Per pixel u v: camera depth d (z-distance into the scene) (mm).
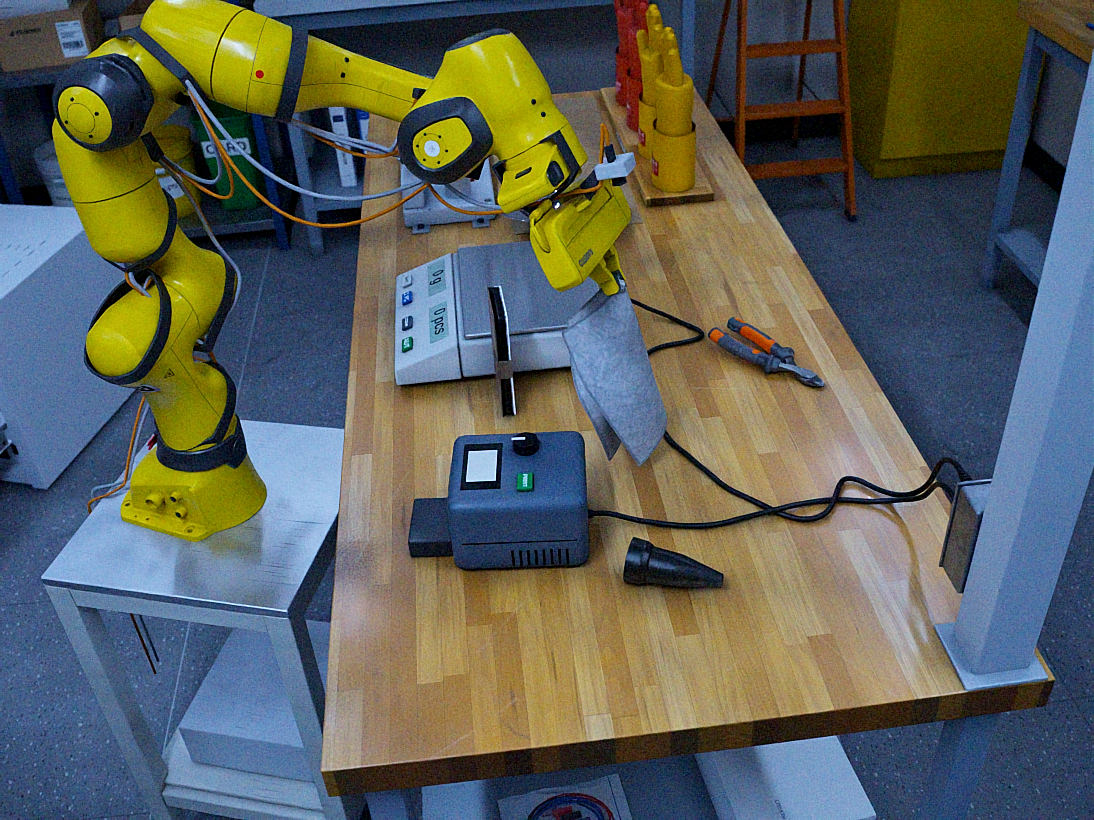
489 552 1260
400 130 1193
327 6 3341
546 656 1175
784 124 4462
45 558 2659
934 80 3910
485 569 1287
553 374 1607
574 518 1230
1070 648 2273
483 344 1555
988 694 1112
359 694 1145
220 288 1495
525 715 1113
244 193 3886
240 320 3536
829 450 1433
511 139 1172
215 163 3797
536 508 1223
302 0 3322
